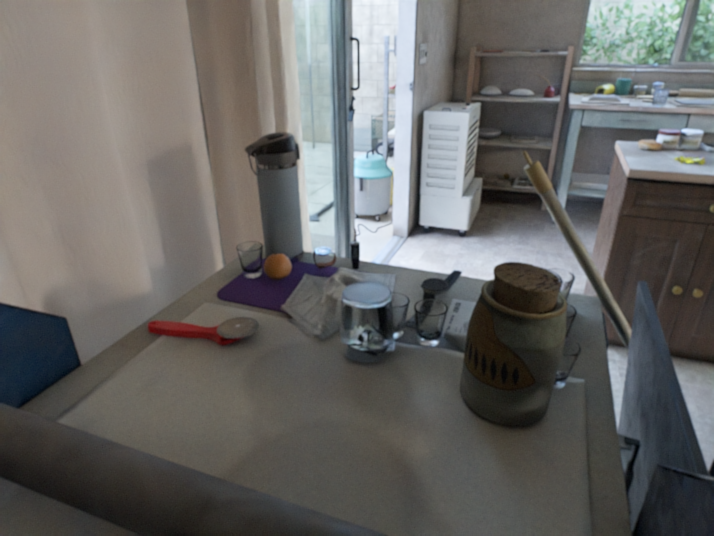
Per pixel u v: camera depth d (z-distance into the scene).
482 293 0.561
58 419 0.598
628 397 0.817
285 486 0.506
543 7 3.696
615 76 3.718
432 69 3.392
